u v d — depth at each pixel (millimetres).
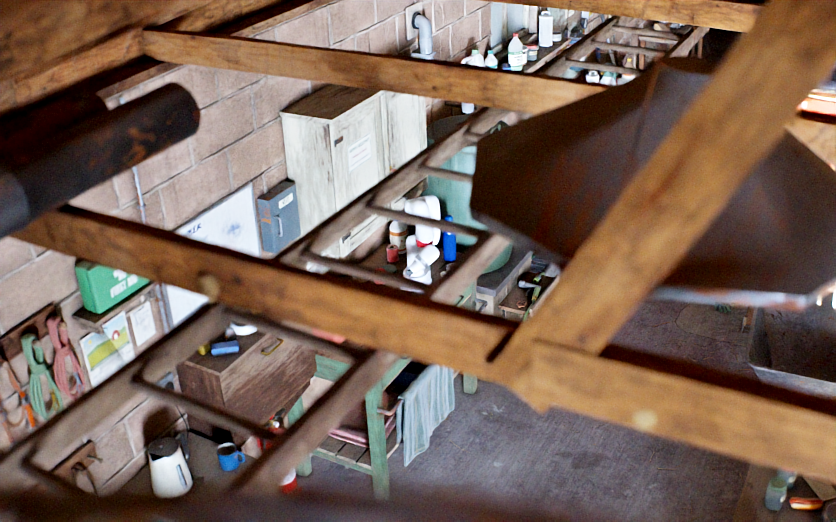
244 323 1943
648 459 4712
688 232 1243
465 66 2722
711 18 3476
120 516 325
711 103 1152
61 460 3188
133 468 3558
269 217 3960
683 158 1202
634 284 1317
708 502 4409
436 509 351
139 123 2040
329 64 2934
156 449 3366
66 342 3006
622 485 4551
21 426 2986
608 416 1434
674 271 1555
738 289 1538
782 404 1278
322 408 1630
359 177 4171
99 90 3023
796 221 1625
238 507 346
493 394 5252
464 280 2077
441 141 2727
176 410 3739
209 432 3767
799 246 1589
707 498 4434
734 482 4522
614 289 1336
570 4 3719
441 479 4645
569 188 1705
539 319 1422
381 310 1596
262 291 1723
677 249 1262
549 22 6284
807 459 1291
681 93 1731
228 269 1742
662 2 3542
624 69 3369
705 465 4647
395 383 4950
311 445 1618
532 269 5923
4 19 836
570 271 1359
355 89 4181
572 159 1745
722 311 5926
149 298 3453
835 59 1053
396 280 2065
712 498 4432
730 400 1314
